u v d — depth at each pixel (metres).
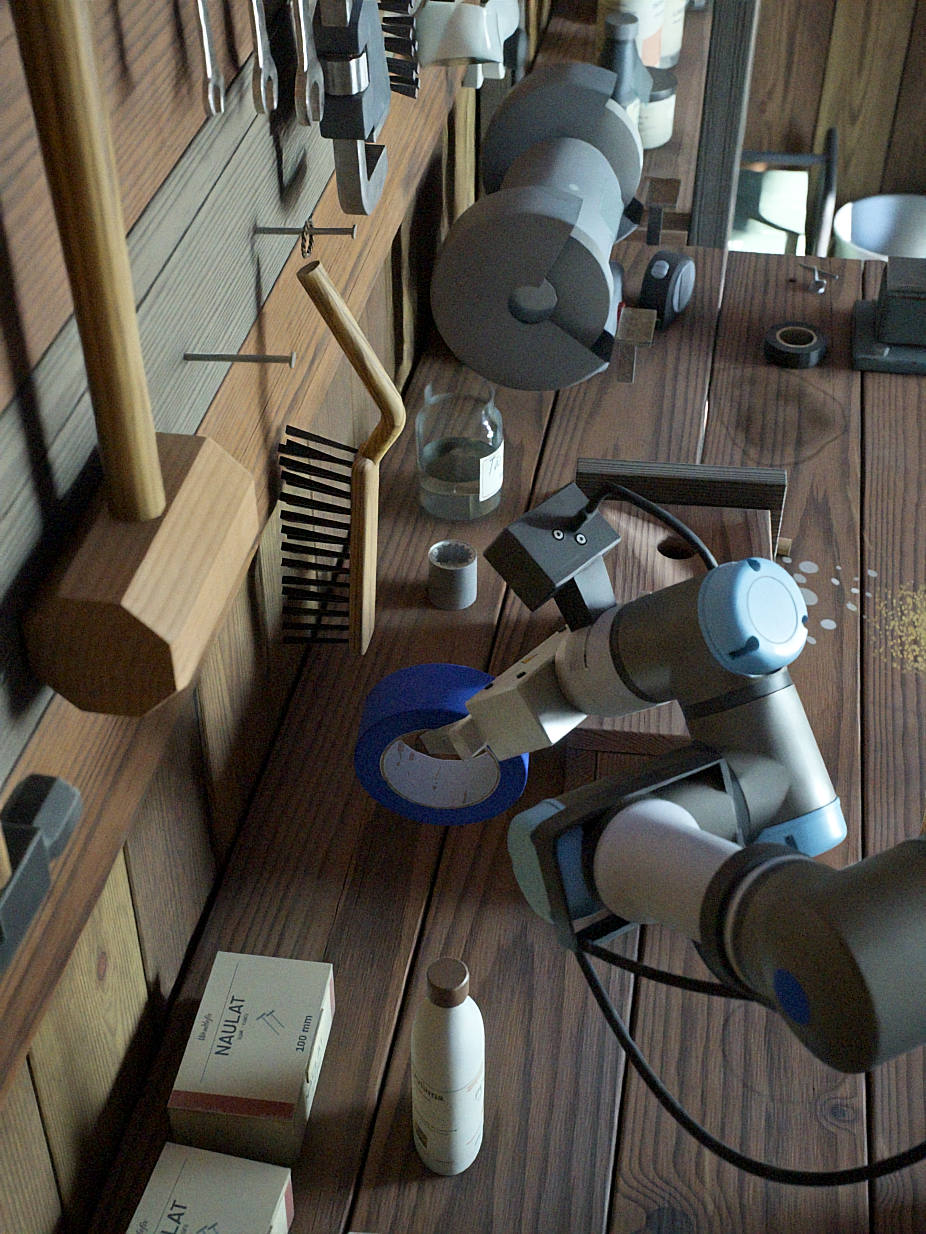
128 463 0.757
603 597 0.991
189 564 0.776
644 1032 1.125
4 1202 0.898
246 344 1.071
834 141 3.346
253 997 1.088
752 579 0.903
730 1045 1.118
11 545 0.744
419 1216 1.024
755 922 0.726
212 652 1.151
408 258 1.687
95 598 0.739
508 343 1.636
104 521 0.778
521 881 0.901
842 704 1.371
